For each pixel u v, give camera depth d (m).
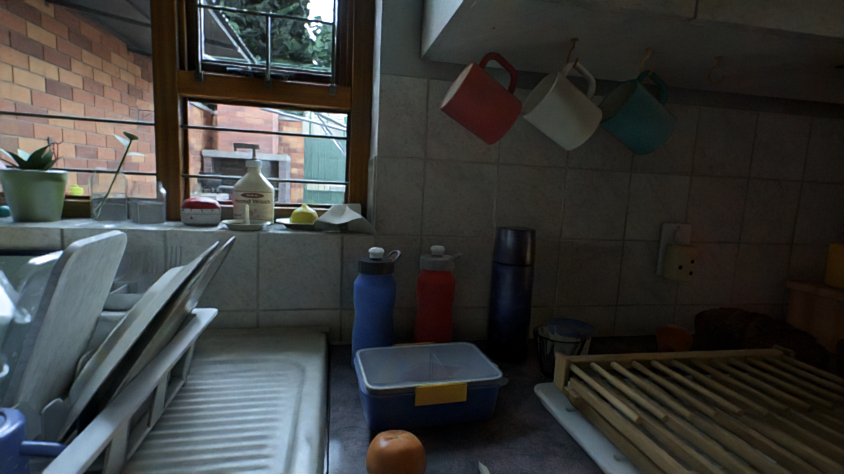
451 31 0.648
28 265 0.710
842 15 0.603
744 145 0.978
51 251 0.709
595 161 0.906
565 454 0.529
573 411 0.622
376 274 0.696
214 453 0.473
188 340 0.519
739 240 1.011
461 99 0.593
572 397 0.590
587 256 0.932
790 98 0.981
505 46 0.703
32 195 0.753
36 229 0.711
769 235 1.025
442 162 0.838
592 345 0.901
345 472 0.477
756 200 1.005
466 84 0.585
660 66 0.775
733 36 0.616
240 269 0.785
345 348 0.819
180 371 0.612
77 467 0.298
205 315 0.609
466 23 0.611
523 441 0.551
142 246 0.747
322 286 0.820
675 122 0.668
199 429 0.510
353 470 0.481
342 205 0.891
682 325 1.007
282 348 0.743
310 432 0.505
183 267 0.485
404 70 0.800
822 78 0.811
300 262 0.806
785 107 0.987
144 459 0.459
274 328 0.811
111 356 0.395
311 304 0.821
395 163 0.819
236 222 0.842
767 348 0.767
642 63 0.693
